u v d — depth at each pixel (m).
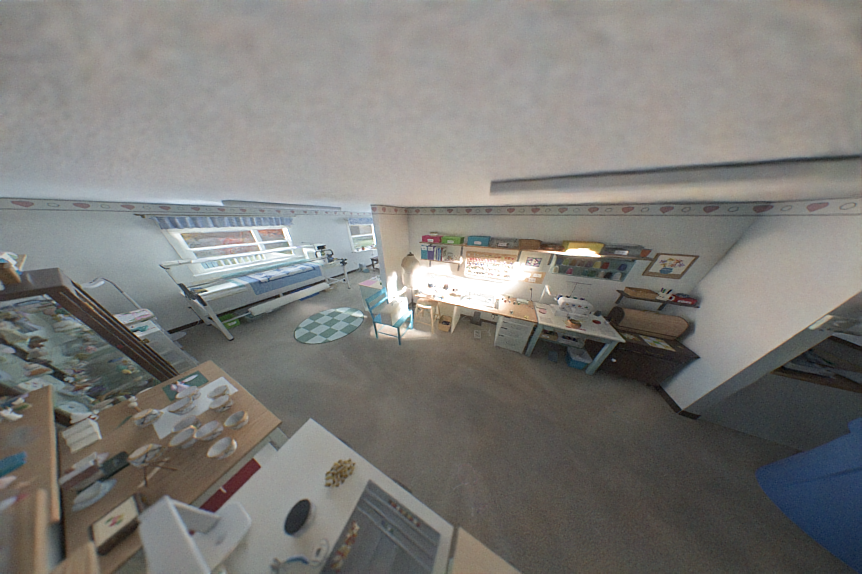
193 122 0.265
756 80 0.175
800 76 0.170
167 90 0.198
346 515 0.629
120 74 0.176
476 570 0.533
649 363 1.600
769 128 0.266
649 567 0.830
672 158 0.401
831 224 0.985
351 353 2.112
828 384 1.048
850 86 0.182
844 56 0.149
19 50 0.151
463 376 1.820
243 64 0.163
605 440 1.305
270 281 2.538
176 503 0.504
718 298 1.400
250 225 2.858
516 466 1.164
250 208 2.891
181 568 0.387
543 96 0.201
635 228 1.581
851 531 0.819
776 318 1.096
